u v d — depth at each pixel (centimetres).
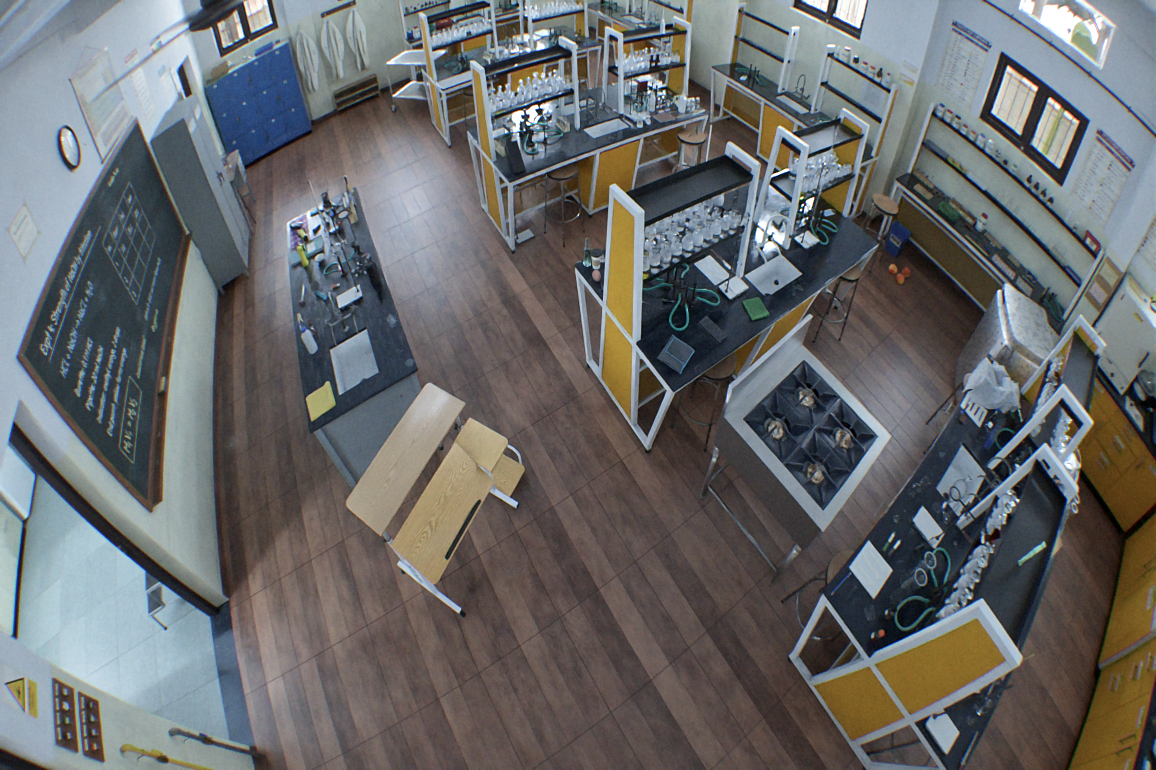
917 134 434.8
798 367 276.6
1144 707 122.9
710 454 343.5
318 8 590.8
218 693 224.8
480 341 404.7
